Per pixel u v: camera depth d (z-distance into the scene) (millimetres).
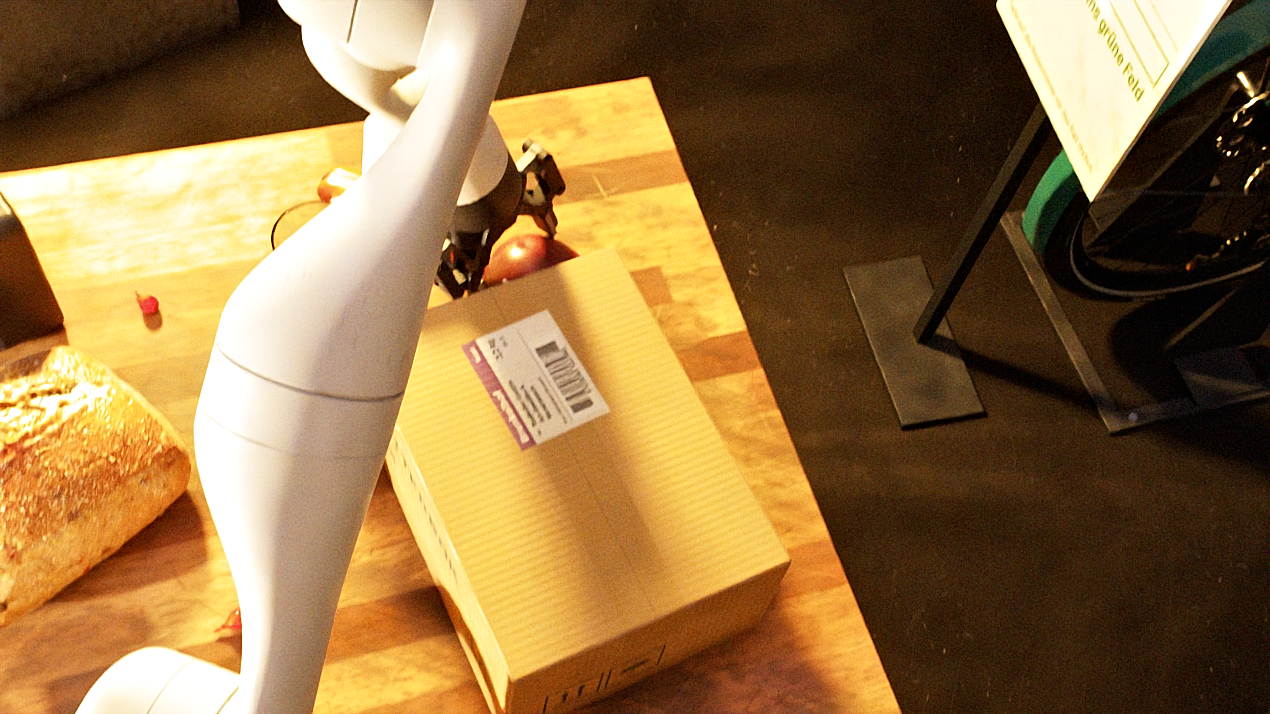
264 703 697
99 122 2337
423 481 1020
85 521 1050
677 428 1065
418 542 1137
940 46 2645
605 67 2527
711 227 2382
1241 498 2242
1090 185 1731
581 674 1010
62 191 1269
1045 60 1787
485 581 987
